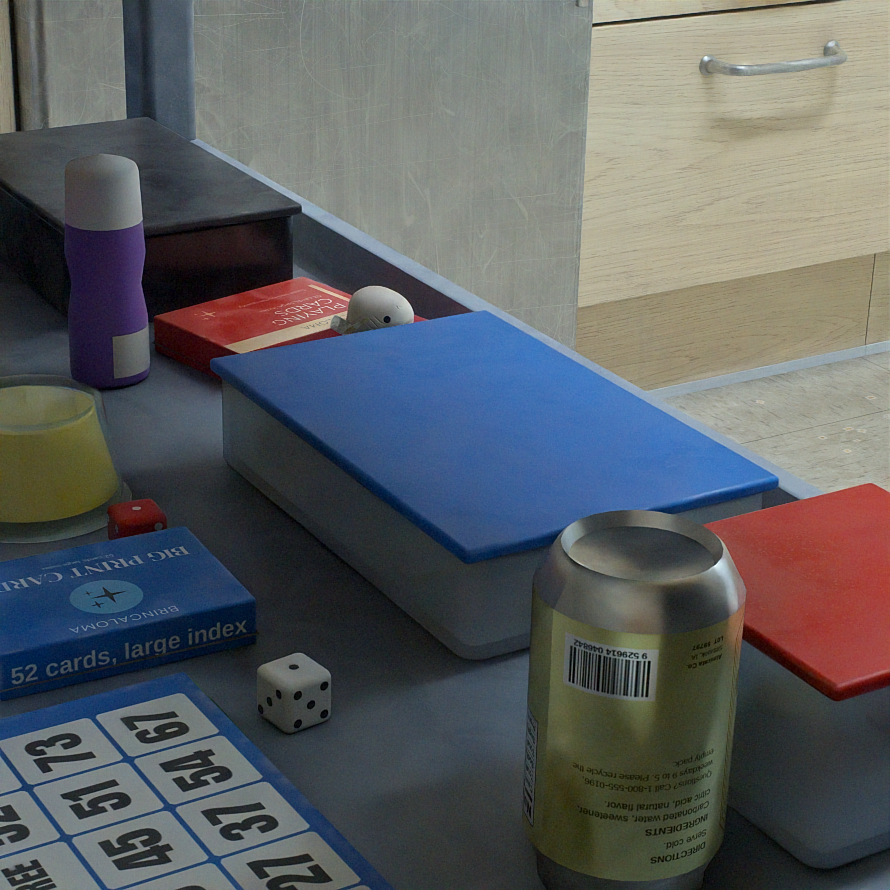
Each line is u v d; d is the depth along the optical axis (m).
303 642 0.728
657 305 2.244
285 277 1.050
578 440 0.783
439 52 1.868
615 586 0.547
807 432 2.213
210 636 0.716
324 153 1.844
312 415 0.799
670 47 2.049
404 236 1.918
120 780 0.612
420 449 0.771
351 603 0.756
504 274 1.992
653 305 2.241
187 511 0.825
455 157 1.916
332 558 0.789
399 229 1.913
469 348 0.870
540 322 2.035
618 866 0.573
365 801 0.637
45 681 0.690
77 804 0.600
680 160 2.106
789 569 0.642
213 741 0.633
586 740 0.561
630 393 0.828
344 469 0.761
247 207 1.030
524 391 0.827
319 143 1.838
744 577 0.636
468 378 0.838
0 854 0.576
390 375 0.839
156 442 0.887
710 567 0.563
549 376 0.843
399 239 1.917
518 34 1.904
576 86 1.958
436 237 1.937
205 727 0.641
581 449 0.775
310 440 0.782
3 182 1.063
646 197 2.100
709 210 2.149
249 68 1.777
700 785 0.570
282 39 1.783
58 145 1.127
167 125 1.218
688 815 0.571
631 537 0.581
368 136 1.861
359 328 0.926
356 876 0.571
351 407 0.807
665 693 0.552
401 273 1.023
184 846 0.582
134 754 0.625
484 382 0.835
